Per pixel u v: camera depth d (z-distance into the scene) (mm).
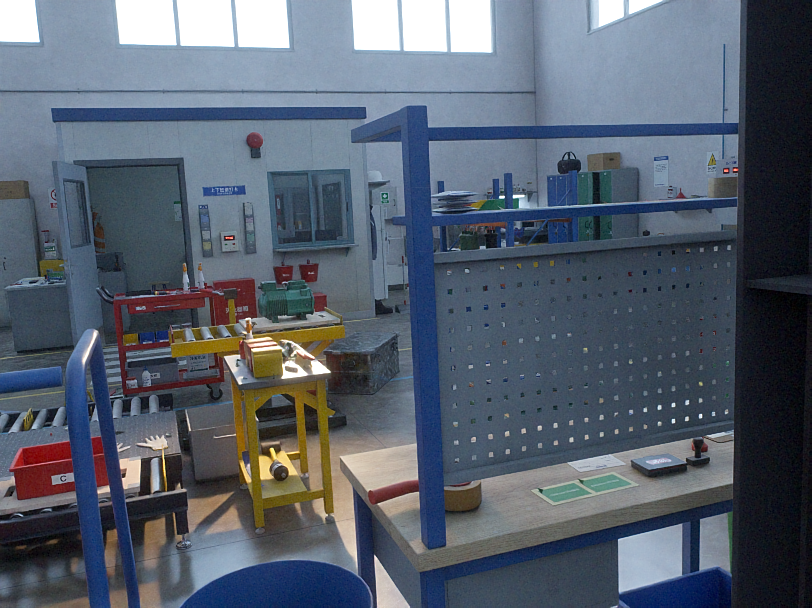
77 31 10440
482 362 1418
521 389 1456
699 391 1614
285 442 4534
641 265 1520
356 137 1606
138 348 5356
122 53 10675
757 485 1357
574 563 1604
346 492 3696
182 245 11207
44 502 3020
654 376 1566
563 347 1478
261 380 3185
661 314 1553
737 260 1293
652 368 1562
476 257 1364
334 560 2994
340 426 4804
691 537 2318
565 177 11559
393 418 4921
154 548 3185
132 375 5487
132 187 10863
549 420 1487
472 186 12851
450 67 12447
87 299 7627
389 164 12278
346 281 9156
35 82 10334
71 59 10456
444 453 1413
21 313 8032
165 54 10877
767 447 1354
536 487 1645
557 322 1466
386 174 12281
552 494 1622
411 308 1354
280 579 1800
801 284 1205
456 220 1350
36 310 8080
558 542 1532
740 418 1323
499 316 1419
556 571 1590
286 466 3653
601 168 10754
